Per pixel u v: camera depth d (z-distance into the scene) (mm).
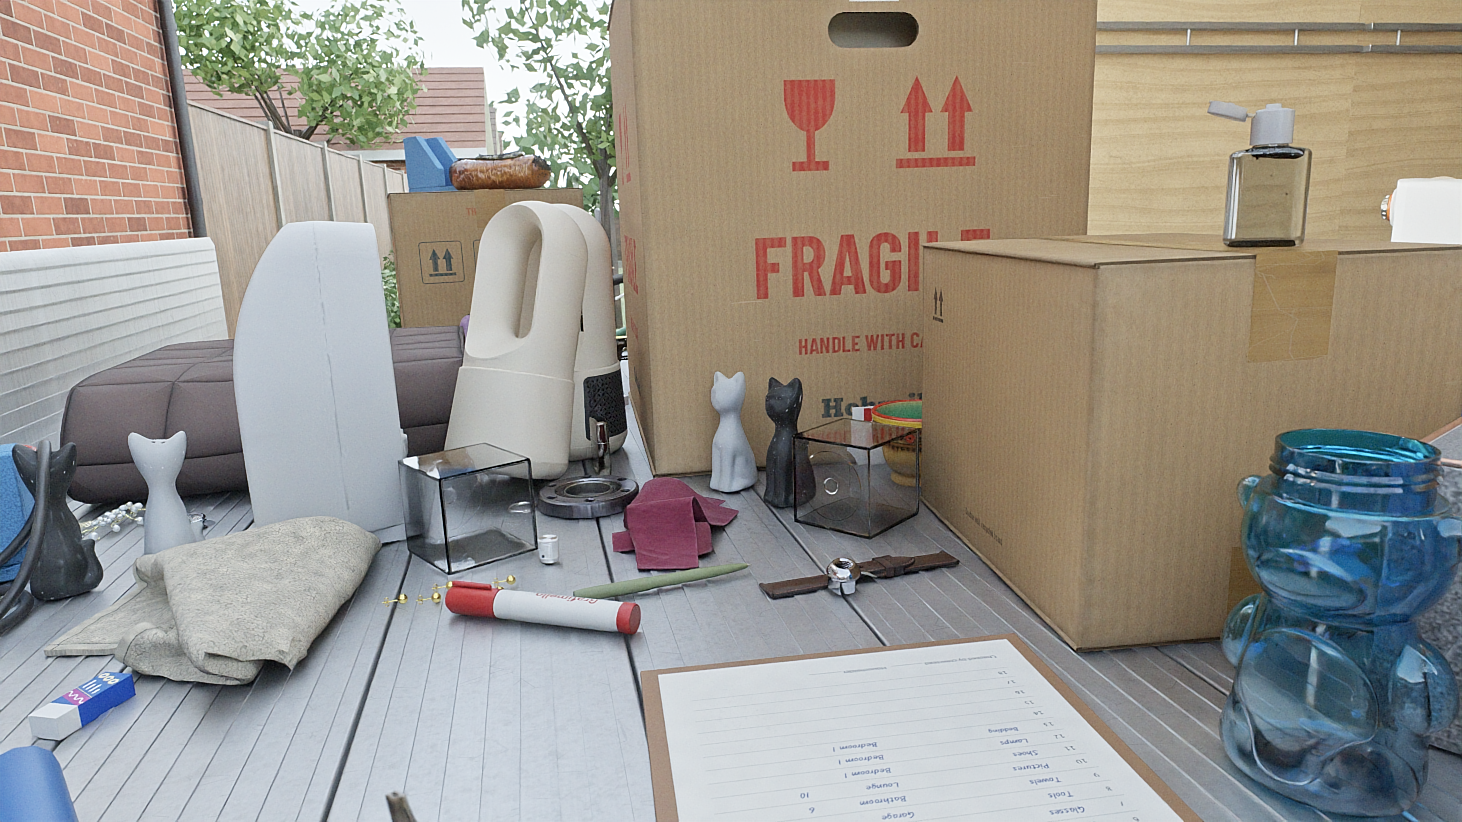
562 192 1544
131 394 914
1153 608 548
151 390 922
